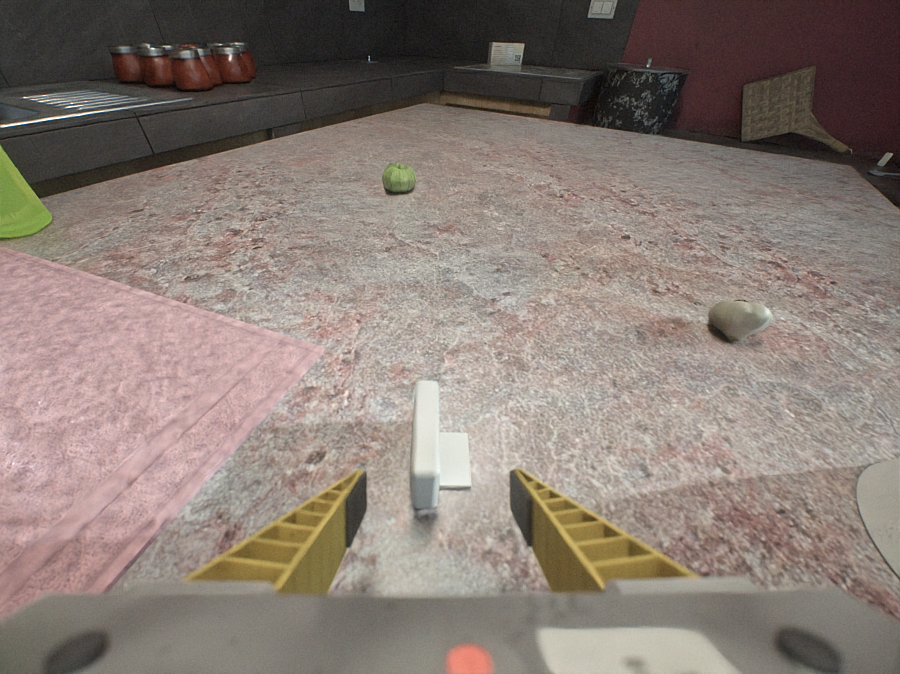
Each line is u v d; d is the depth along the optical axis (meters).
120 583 0.179
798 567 0.193
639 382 0.294
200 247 0.441
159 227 0.480
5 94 0.812
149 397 0.262
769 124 1.482
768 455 0.246
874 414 0.275
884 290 0.417
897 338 0.349
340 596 0.054
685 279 0.419
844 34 1.293
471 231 0.497
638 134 1.014
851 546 0.202
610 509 0.215
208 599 0.054
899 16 1.209
